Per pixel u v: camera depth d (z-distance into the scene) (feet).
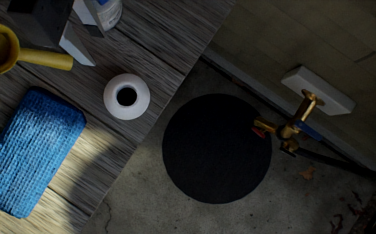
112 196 6.088
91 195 3.285
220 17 3.361
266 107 6.206
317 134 4.147
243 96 6.198
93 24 2.632
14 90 3.285
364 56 3.203
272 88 5.422
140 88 3.130
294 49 3.896
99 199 3.286
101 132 3.301
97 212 6.073
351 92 3.959
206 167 6.148
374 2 2.514
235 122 6.182
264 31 3.938
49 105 3.239
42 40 2.242
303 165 6.203
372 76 3.463
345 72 3.638
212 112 6.169
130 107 3.115
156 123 6.140
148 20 3.339
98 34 2.702
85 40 3.316
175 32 3.344
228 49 5.086
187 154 6.143
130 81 3.124
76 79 3.305
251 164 6.174
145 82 3.325
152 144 6.129
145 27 3.336
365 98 3.894
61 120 3.239
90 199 3.284
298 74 4.055
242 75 5.946
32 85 3.291
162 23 3.342
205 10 3.358
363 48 3.126
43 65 3.192
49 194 3.273
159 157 6.128
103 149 3.298
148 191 6.109
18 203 3.199
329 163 4.970
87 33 3.318
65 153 3.254
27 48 3.151
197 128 6.159
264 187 6.173
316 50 3.610
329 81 4.034
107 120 3.305
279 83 5.069
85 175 3.287
